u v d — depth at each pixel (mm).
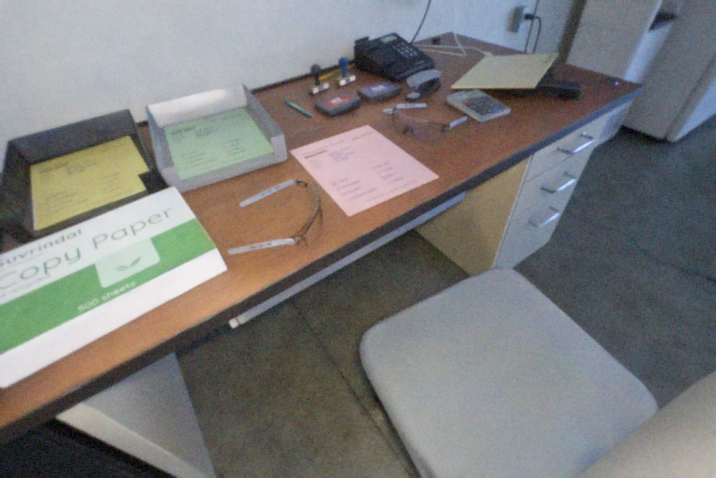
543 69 960
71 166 795
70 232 561
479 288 846
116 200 696
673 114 1986
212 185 725
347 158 773
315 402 1125
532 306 803
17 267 510
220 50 988
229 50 1001
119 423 575
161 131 901
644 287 1381
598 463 441
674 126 2007
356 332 1298
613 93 946
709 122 2265
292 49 1104
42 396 424
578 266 1471
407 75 1088
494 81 959
